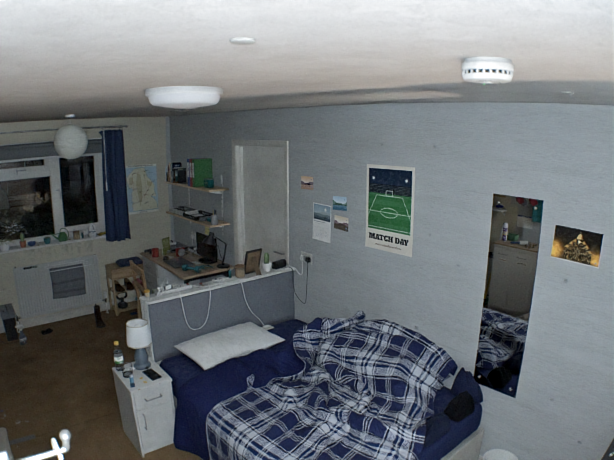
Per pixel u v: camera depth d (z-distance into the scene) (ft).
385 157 10.205
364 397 8.709
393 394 8.689
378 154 10.347
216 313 11.628
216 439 8.275
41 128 15.157
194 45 2.891
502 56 3.085
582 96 5.509
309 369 9.856
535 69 3.570
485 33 2.379
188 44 2.845
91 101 7.535
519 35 2.344
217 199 16.167
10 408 10.707
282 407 8.559
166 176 17.443
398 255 10.312
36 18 1.836
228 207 15.658
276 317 12.970
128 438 10.129
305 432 7.729
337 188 11.509
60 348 14.399
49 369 12.975
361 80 5.196
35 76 3.761
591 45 2.363
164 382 9.583
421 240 9.770
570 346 7.482
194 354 10.279
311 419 8.212
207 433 8.575
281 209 13.779
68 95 6.019
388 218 10.386
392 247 10.411
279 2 1.907
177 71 4.197
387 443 7.387
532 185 7.719
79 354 14.098
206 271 15.277
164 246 17.128
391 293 10.619
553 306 7.675
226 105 10.831
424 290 9.880
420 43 2.807
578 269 7.250
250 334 11.097
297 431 7.888
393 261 10.447
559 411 7.719
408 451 7.283
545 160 7.465
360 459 7.120
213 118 15.670
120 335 15.686
